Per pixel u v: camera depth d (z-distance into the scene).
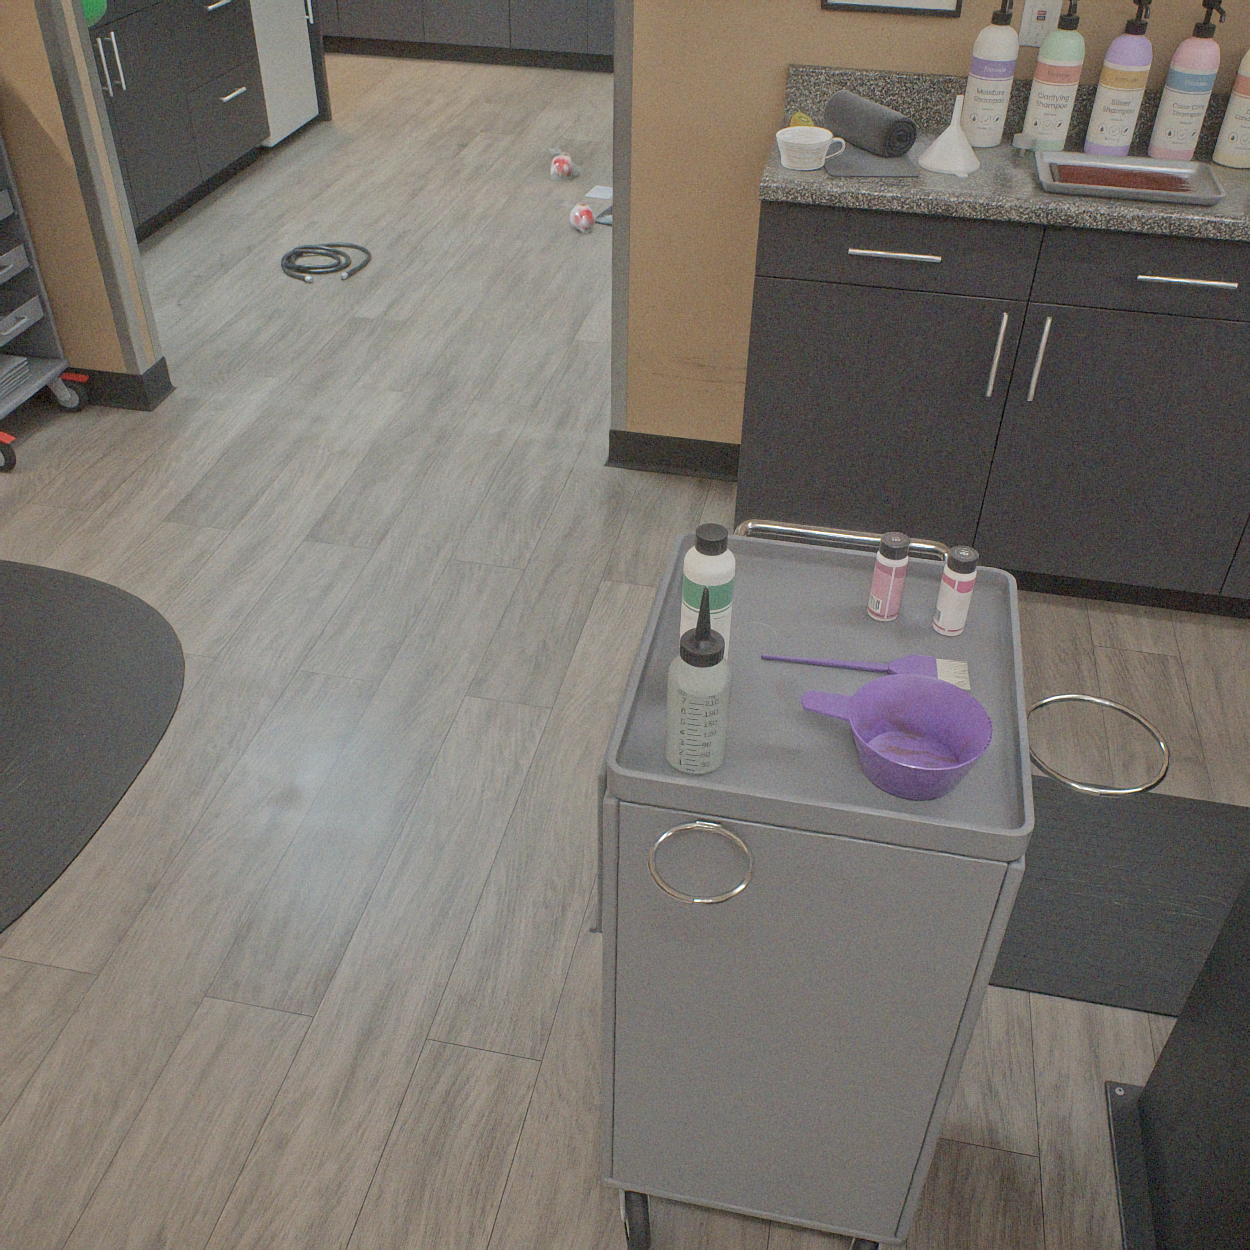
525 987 1.943
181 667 2.534
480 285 4.134
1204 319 2.294
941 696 1.173
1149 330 2.326
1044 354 2.394
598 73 6.317
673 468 3.187
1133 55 2.296
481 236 4.489
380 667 2.555
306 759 2.337
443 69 6.325
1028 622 2.716
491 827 2.209
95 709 2.428
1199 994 1.594
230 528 2.953
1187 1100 1.584
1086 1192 1.696
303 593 2.752
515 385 3.565
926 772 1.081
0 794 2.243
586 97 5.961
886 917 1.154
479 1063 1.836
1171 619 2.734
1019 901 2.089
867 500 2.665
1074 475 2.534
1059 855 2.172
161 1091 1.791
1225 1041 1.483
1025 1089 1.818
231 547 2.890
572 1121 1.765
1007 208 2.216
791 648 1.298
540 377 3.608
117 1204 1.659
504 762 2.340
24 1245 1.614
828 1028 1.273
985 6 2.422
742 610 1.349
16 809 2.214
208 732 2.391
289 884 2.098
